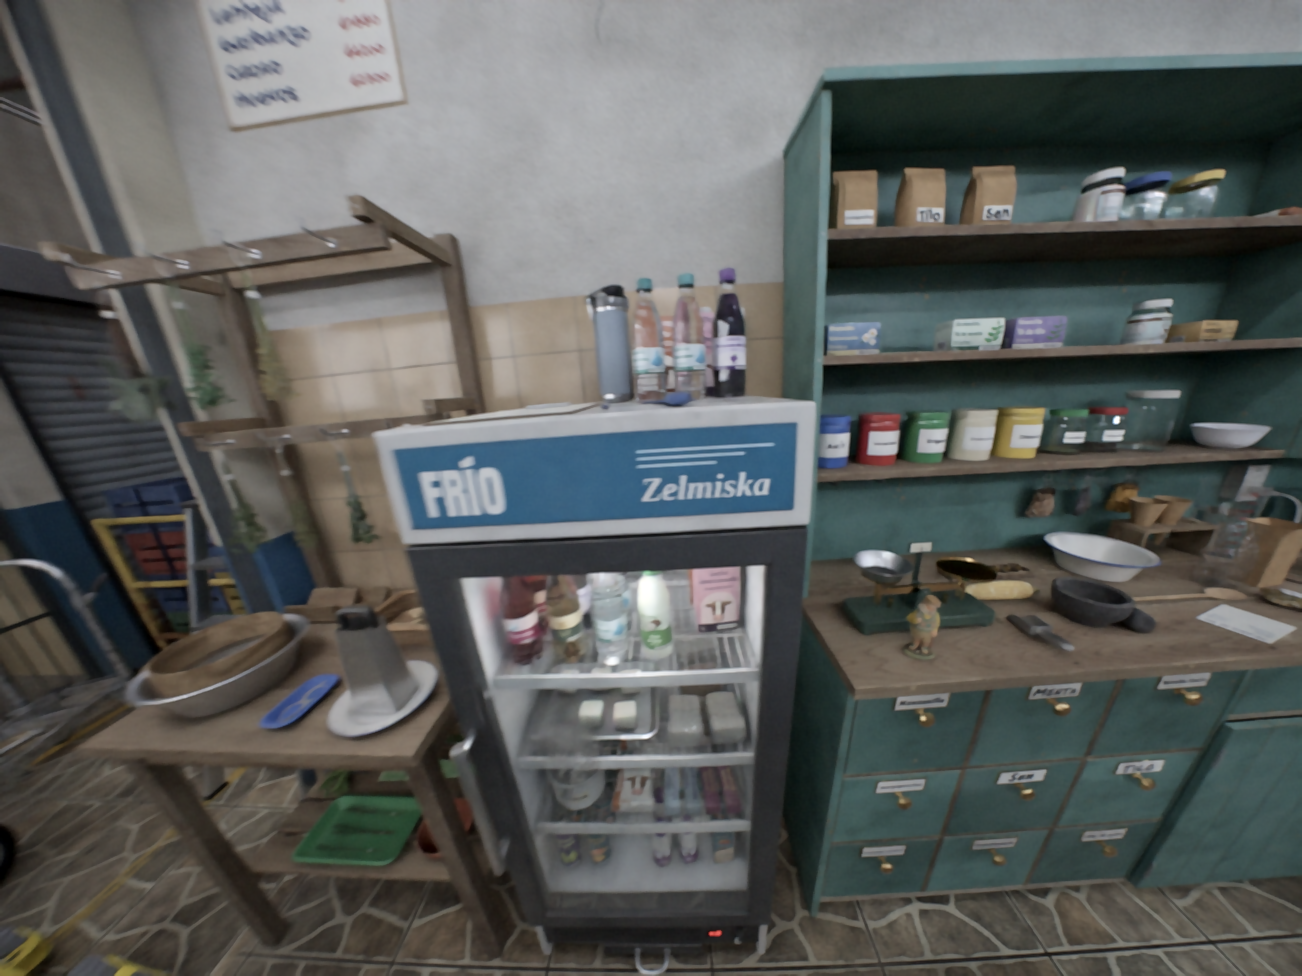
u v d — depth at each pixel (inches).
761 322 39.67
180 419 36.63
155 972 33.00
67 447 76.95
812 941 36.01
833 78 24.88
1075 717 28.66
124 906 40.65
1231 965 31.04
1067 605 30.73
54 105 28.24
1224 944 32.31
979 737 29.41
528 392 42.45
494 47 32.66
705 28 31.94
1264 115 28.52
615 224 37.13
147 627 88.65
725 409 18.01
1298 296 31.35
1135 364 38.52
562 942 34.44
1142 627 28.61
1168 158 32.71
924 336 38.42
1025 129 30.39
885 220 35.28
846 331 31.92
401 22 32.12
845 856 34.41
